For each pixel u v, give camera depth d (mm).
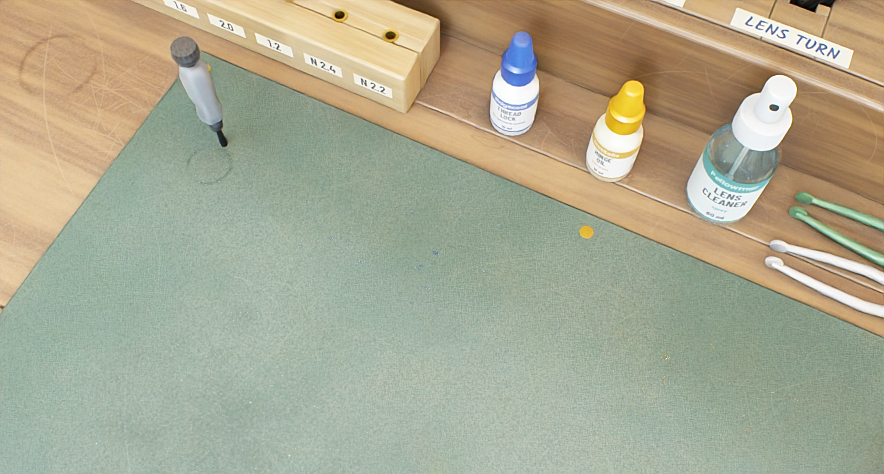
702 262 444
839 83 413
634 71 467
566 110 493
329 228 454
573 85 501
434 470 397
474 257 446
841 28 428
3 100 500
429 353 423
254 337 427
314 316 432
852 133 430
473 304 434
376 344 425
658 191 469
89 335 429
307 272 443
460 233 452
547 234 452
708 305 433
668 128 487
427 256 447
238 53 514
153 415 410
